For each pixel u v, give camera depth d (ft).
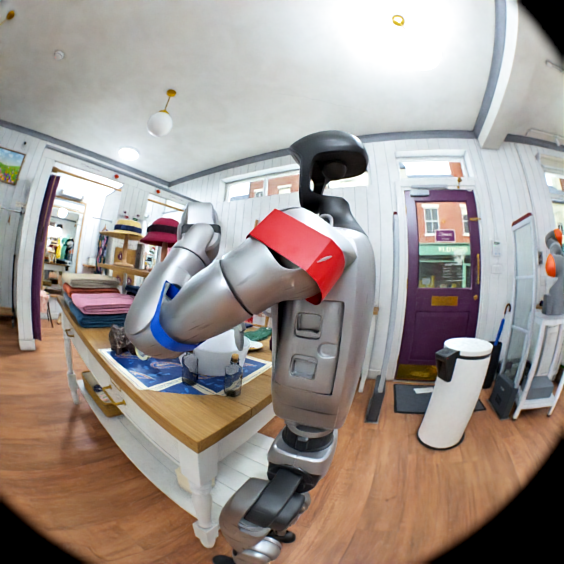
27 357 3.692
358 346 0.723
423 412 3.521
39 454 1.100
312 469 0.736
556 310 1.378
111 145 8.989
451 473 1.198
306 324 0.853
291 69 4.920
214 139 8.996
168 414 1.028
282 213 0.684
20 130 5.473
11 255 5.964
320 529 1.054
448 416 2.202
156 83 5.423
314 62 4.528
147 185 8.622
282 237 0.634
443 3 1.236
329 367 0.751
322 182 1.332
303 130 7.887
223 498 1.435
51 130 6.603
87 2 1.684
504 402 1.894
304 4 2.723
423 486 1.260
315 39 3.732
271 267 0.602
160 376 1.511
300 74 5.071
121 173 7.512
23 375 2.836
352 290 0.742
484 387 3.344
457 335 4.896
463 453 1.507
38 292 4.933
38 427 1.676
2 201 5.382
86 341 1.832
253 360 2.167
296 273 0.577
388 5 2.094
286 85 5.604
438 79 3.621
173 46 4.030
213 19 3.278
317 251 0.584
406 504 1.037
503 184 4.296
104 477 1.470
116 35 3.162
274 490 0.647
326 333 0.777
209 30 3.622
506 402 1.812
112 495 1.177
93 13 2.127
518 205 3.878
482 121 4.025
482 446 1.334
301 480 0.725
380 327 6.484
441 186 5.758
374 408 3.817
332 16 2.916
